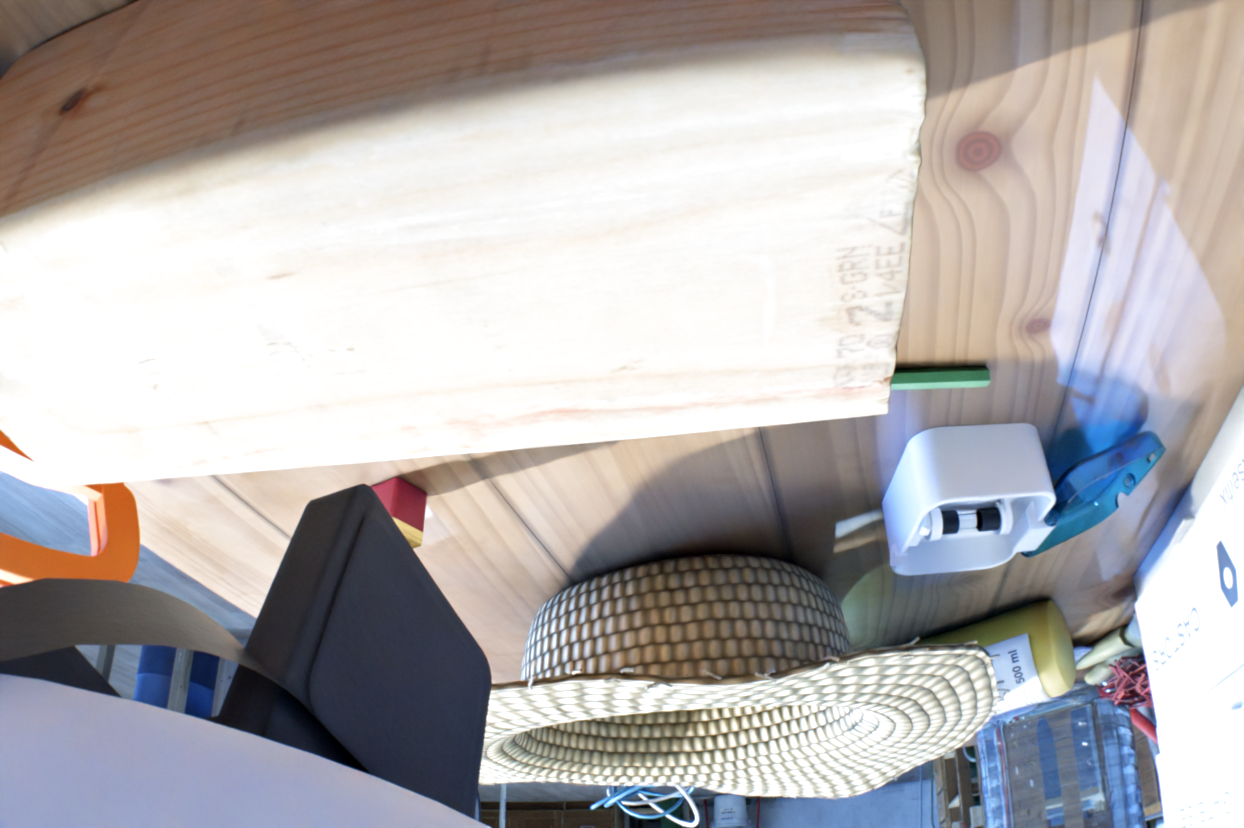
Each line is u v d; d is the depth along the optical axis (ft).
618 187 0.396
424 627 0.183
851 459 1.186
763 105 0.356
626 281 0.449
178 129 0.400
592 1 0.386
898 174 0.385
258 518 1.348
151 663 9.812
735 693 1.052
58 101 0.478
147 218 0.399
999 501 1.181
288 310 0.464
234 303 0.457
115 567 0.897
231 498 1.290
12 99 0.514
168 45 0.477
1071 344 0.962
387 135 0.369
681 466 1.197
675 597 1.350
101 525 0.924
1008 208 0.781
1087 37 0.605
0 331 0.470
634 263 0.438
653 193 0.399
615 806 20.799
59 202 0.395
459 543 1.410
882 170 0.384
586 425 0.556
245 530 1.389
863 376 0.515
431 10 0.413
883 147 0.373
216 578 1.585
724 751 1.708
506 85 0.358
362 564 0.167
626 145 0.376
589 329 0.480
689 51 0.347
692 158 0.382
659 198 0.402
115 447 0.586
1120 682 2.034
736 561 1.387
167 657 9.867
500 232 0.420
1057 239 0.813
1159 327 0.929
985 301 0.900
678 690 1.026
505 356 0.499
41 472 0.884
